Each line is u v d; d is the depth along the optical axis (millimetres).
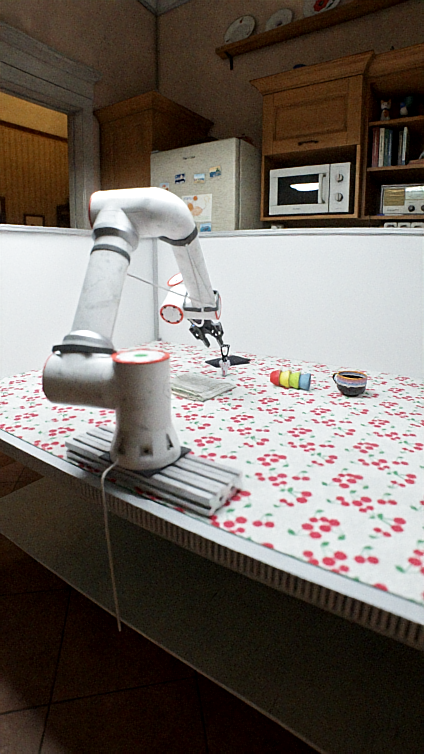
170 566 1205
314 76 1825
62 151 4557
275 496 741
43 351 1645
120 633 1193
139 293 2107
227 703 985
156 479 727
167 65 2732
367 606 493
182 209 885
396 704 782
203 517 676
